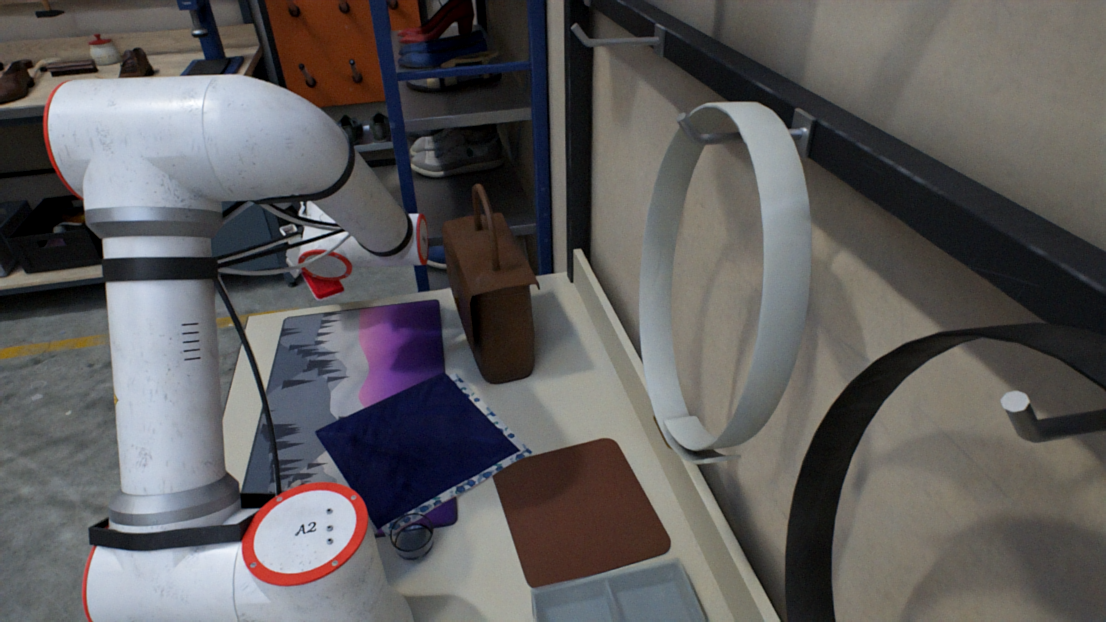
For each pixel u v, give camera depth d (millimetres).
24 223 2819
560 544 858
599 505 906
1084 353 239
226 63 2625
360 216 786
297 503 661
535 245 2015
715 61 602
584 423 1039
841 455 408
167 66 2729
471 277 1038
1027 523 391
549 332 1235
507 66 1455
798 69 549
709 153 737
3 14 2763
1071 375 350
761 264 659
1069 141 332
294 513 651
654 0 826
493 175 1978
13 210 3005
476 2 2246
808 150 479
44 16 2695
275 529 636
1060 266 303
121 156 585
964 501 438
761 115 456
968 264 354
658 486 933
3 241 2793
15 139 3034
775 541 720
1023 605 403
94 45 2730
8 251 2816
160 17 2887
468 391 1105
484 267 1059
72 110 584
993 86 370
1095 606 356
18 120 2402
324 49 2988
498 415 1059
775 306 438
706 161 748
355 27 2964
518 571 831
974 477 427
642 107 924
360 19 2950
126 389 615
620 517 889
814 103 491
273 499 666
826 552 441
